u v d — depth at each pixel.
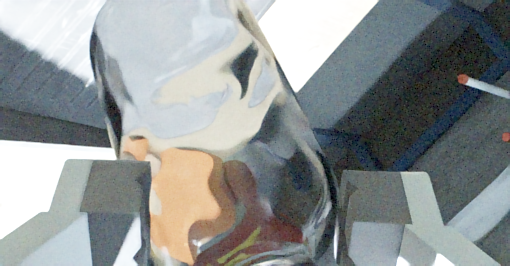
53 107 0.382
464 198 2.393
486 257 0.124
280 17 0.459
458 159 2.400
